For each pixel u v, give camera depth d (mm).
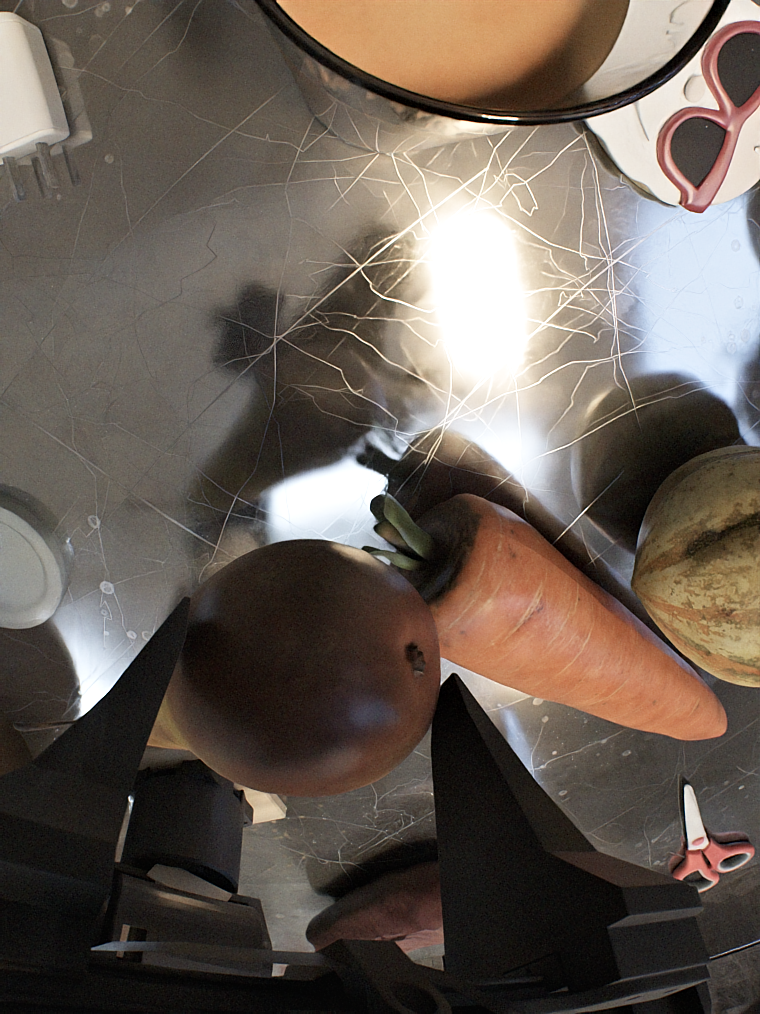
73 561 246
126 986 70
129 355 206
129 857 251
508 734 322
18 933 63
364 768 133
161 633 122
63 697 285
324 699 125
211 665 129
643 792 370
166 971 75
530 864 118
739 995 1157
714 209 194
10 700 285
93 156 170
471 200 190
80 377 208
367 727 128
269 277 198
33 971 63
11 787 68
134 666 110
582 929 100
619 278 206
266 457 231
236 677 126
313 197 186
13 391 207
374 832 360
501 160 184
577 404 230
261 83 165
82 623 262
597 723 325
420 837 368
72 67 154
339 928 365
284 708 124
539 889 113
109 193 177
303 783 131
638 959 92
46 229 180
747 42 154
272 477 235
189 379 213
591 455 241
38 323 196
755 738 358
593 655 224
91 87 158
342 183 185
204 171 178
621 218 195
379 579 146
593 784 357
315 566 141
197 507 238
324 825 352
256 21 154
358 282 202
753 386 231
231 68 162
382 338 212
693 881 470
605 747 338
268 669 125
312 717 124
